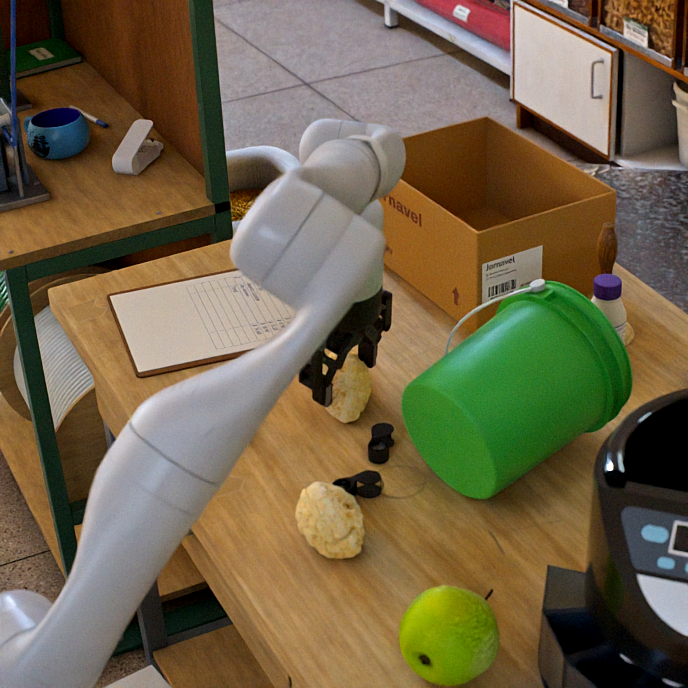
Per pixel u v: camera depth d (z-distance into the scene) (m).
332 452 1.617
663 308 1.850
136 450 1.117
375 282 1.520
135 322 1.875
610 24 3.876
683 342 1.777
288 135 4.514
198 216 2.218
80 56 2.796
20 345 2.184
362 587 1.420
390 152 1.387
